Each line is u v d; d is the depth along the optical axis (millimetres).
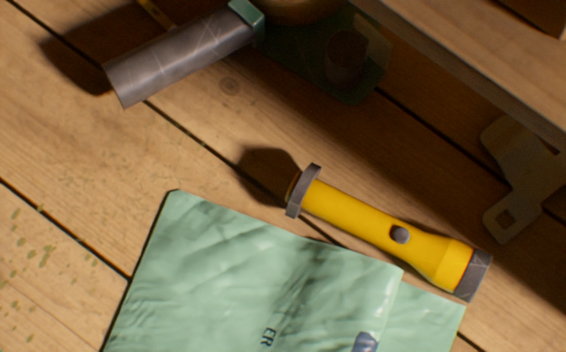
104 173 1073
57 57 1095
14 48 1097
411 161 1073
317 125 1080
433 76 1089
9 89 1089
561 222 1068
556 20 509
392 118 1081
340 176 1071
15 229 1064
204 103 1085
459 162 1072
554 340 1040
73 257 1058
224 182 1070
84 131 1081
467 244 1057
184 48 1048
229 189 1069
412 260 1029
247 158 1075
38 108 1086
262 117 1082
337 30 1096
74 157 1076
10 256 1059
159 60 1046
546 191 1057
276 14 1074
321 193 1035
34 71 1093
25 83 1090
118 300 1050
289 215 1043
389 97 1090
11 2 1118
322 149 1076
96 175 1073
